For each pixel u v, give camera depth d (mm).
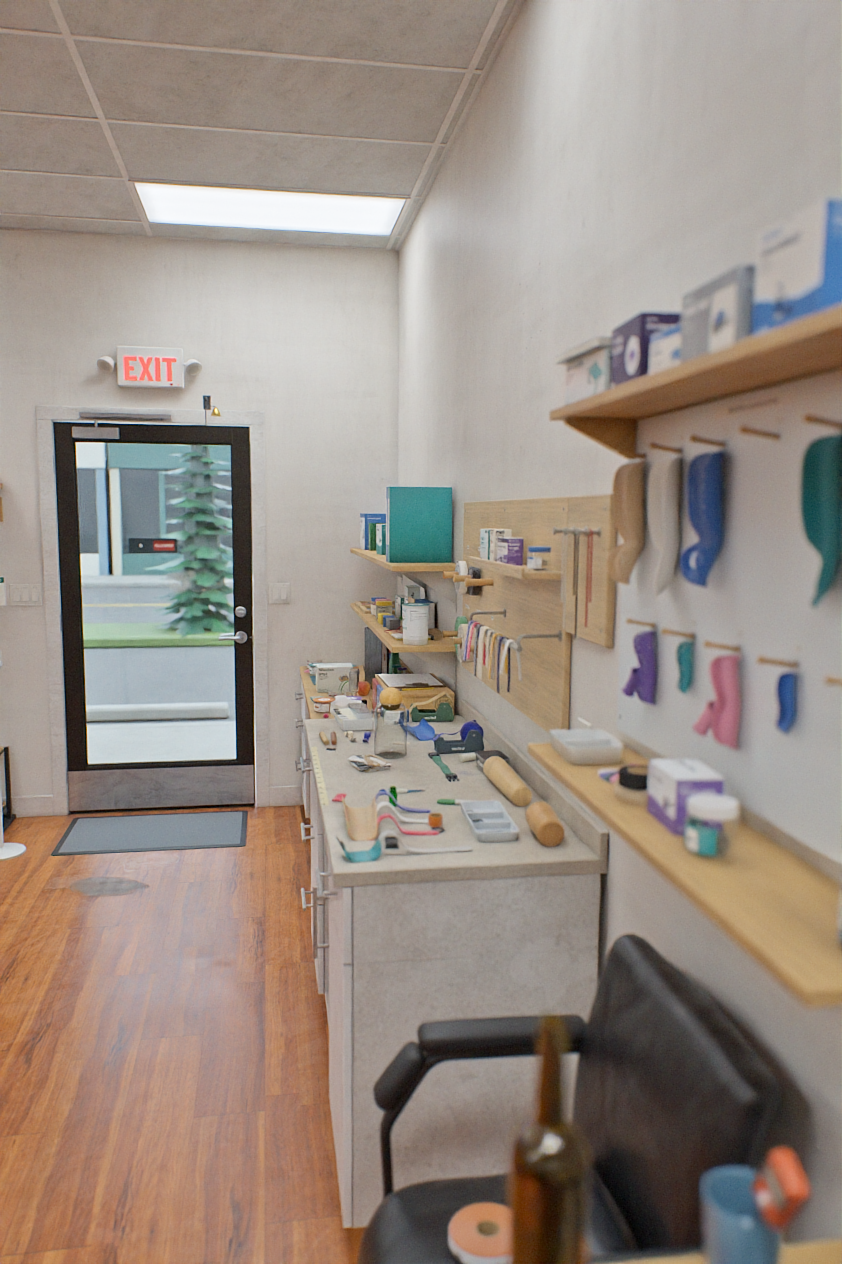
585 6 2154
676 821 1397
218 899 4074
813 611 1254
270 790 5351
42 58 3006
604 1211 1466
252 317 5034
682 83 1666
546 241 2463
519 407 2740
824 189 1251
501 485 2959
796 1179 791
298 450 5156
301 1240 2180
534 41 2552
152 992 3287
